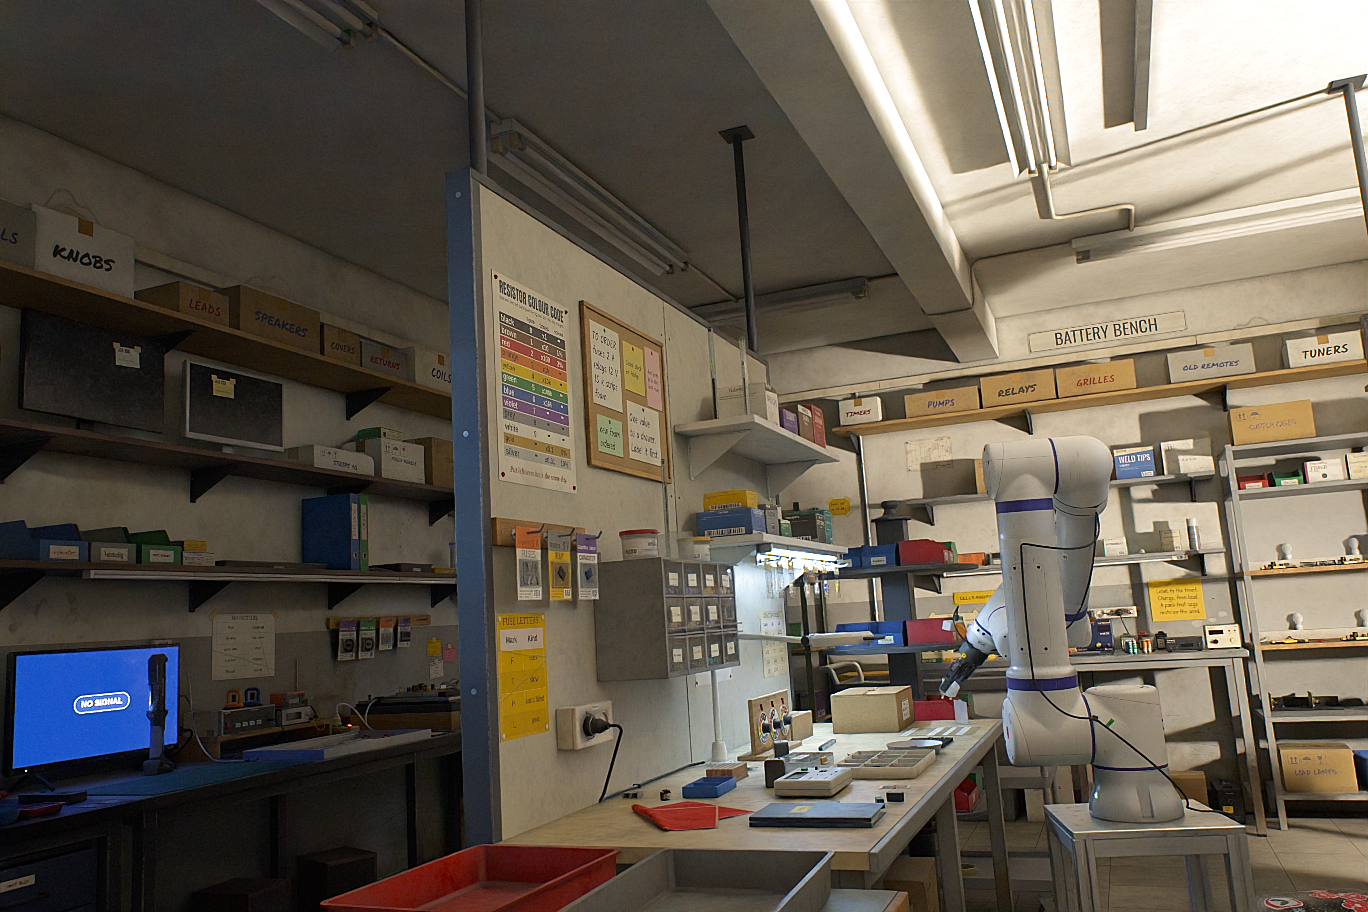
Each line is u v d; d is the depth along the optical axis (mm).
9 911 2323
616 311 2510
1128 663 5243
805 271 5219
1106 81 3485
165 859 3466
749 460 3310
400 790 4593
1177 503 5807
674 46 3107
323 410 4425
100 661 3134
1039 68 3197
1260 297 5775
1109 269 5496
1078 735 2395
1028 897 4172
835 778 2043
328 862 3802
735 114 3549
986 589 6134
